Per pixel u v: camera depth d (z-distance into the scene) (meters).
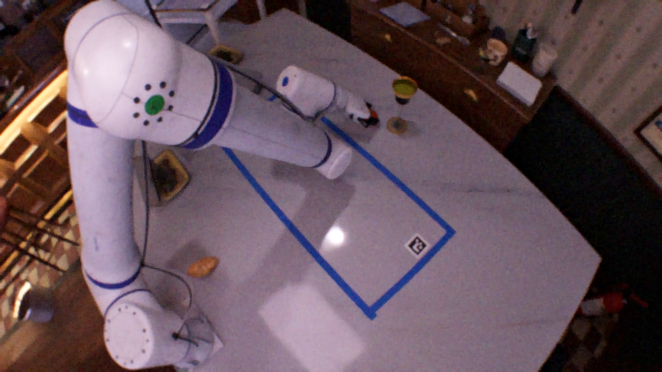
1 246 1.527
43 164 1.571
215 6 1.365
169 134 0.305
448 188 0.903
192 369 0.702
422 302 0.756
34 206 1.668
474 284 0.760
